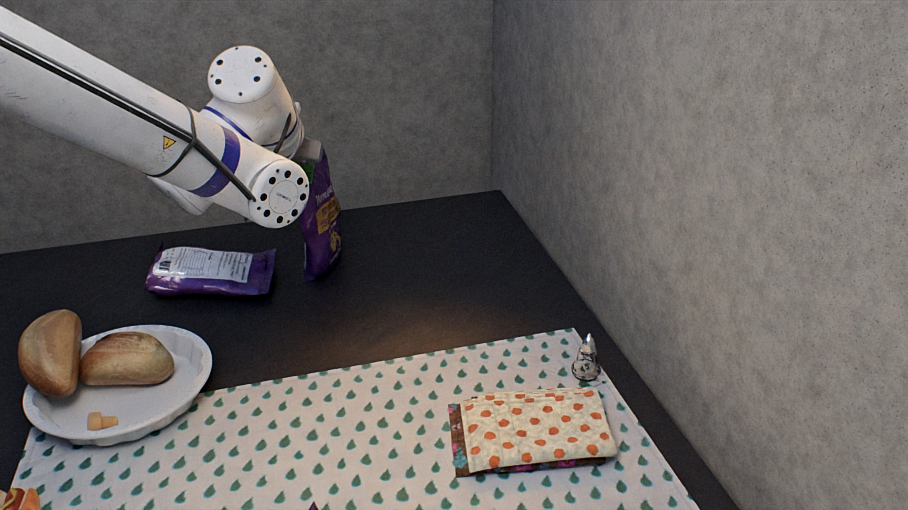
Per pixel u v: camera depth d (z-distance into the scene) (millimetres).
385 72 1942
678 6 1110
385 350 1356
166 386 1264
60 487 1092
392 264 1607
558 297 1496
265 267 1559
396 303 1482
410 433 1177
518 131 1880
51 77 796
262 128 1175
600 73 1389
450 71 1986
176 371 1298
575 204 1592
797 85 891
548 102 1658
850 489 904
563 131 1598
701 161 1108
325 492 1078
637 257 1350
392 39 1905
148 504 1064
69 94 814
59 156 1835
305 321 1434
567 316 1441
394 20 1883
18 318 1450
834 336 891
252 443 1162
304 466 1120
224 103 1131
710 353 1160
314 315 1450
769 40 927
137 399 1237
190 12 1753
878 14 765
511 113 1912
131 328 1343
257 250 1662
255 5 1781
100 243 1694
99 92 815
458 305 1475
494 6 1922
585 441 1108
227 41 1805
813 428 952
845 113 825
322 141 1989
